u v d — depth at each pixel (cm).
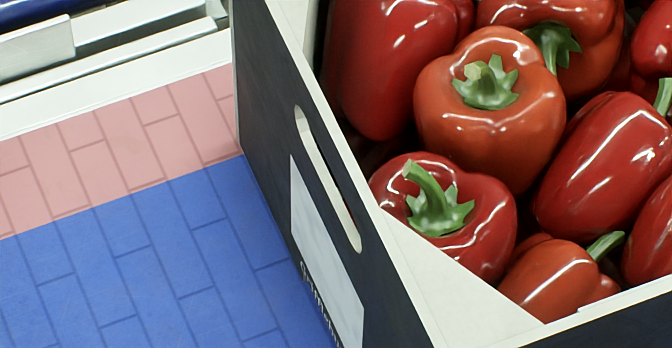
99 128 127.0
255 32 110.3
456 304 95.8
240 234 123.0
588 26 111.8
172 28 131.6
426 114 107.5
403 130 113.2
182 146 126.4
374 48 110.6
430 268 96.8
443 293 96.1
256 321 119.8
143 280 121.1
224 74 129.4
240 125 124.1
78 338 118.9
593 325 96.0
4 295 120.4
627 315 96.6
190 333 119.3
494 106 108.2
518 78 108.8
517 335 94.8
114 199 124.2
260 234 123.0
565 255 104.5
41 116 128.0
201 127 127.2
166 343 118.9
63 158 125.8
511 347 94.4
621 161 107.1
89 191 124.5
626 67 121.1
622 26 115.4
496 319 95.4
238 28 114.6
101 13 132.0
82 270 121.4
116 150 126.1
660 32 111.9
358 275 105.4
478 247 102.7
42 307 120.0
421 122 108.2
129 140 126.6
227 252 122.3
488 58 109.7
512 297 104.4
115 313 119.9
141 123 127.3
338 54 112.6
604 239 108.0
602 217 108.0
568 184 108.1
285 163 114.4
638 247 106.3
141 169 125.4
